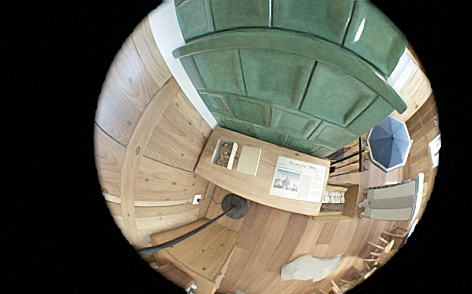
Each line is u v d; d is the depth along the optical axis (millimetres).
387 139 739
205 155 649
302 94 304
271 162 642
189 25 155
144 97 184
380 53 97
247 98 408
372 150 1010
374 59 123
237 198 918
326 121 369
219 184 579
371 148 1032
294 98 334
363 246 496
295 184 586
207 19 145
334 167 823
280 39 156
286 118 468
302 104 342
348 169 1044
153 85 205
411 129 928
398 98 111
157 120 275
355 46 131
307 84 280
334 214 714
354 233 671
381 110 196
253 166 609
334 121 349
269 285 371
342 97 259
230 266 542
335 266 416
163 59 183
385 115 198
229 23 171
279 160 642
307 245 701
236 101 465
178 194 471
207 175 597
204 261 232
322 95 289
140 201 173
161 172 340
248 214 872
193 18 129
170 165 410
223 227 782
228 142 645
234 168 623
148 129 238
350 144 1176
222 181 588
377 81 129
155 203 272
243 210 871
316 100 317
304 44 151
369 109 225
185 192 543
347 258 466
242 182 591
